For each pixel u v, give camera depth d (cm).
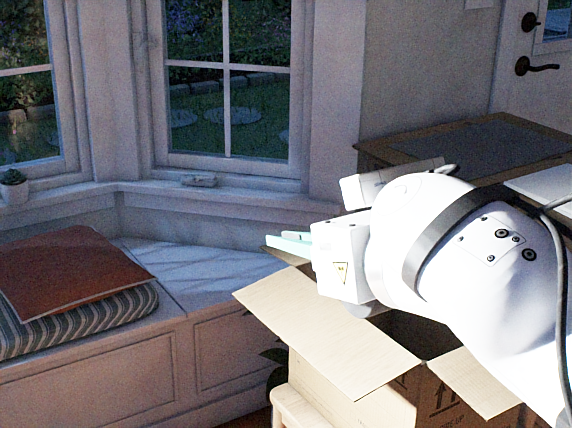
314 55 204.5
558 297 38.4
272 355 211.2
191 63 221.4
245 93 547.7
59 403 195.5
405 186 51.1
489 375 128.2
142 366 205.4
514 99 244.9
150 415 213.5
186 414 218.6
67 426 199.6
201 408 220.9
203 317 210.3
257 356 227.1
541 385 40.4
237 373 225.4
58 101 221.8
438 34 216.4
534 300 40.3
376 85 211.3
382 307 62.8
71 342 189.9
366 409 147.5
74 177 230.8
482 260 41.6
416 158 198.5
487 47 229.0
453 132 218.1
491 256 41.4
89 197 231.4
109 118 226.4
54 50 215.4
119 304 196.6
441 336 169.8
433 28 214.6
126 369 202.9
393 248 48.3
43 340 185.0
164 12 219.0
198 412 220.8
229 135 228.3
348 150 213.7
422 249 44.9
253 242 233.7
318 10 199.1
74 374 194.6
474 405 121.9
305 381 166.1
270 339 227.3
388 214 50.4
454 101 230.2
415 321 176.6
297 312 145.4
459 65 225.6
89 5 210.4
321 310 145.0
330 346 135.5
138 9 213.8
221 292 212.9
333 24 199.8
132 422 211.0
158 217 238.0
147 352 204.5
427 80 220.9
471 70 229.1
